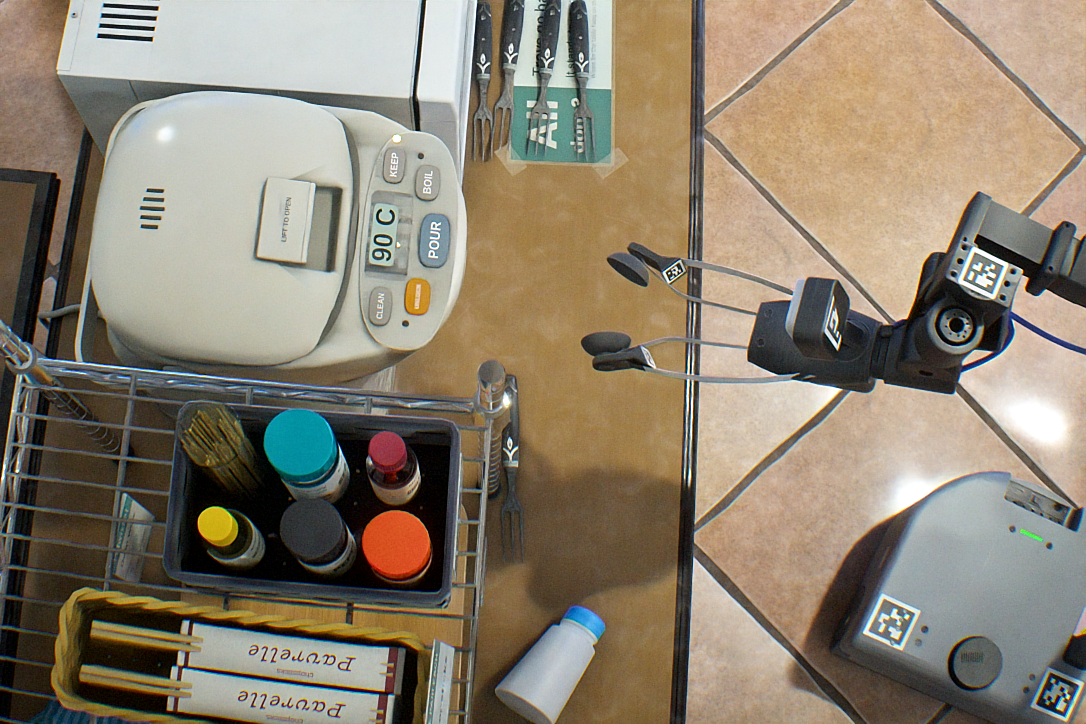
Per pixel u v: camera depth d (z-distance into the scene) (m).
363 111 1.224
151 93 1.309
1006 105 2.369
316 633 0.969
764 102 2.371
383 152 1.206
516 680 1.256
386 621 1.307
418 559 0.927
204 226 1.158
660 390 1.438
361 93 1.281
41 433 1.410
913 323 1.102
